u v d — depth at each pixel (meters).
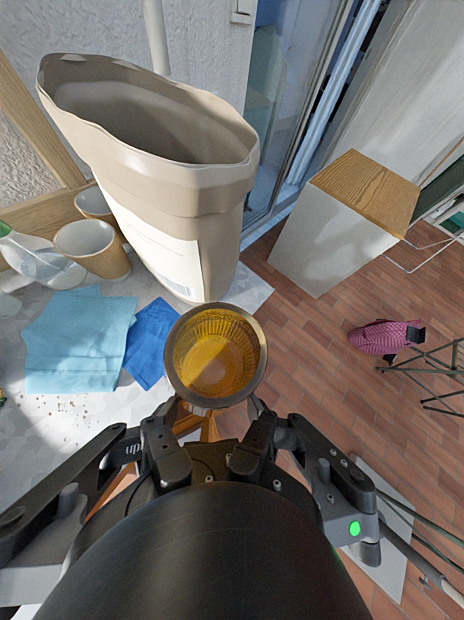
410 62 1.175
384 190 0.988
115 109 0.214
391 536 0.797
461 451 1.193
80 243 0.326
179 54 0.369
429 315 1.711
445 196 1.374
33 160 0.315
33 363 0.275
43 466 0.243
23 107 0.240
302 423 0.102
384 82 1.302
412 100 1.275
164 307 0.376
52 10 0.234
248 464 0.061
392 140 1.475
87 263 0.292
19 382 0.277
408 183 1.104
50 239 0.372
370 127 1.507
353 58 1.328
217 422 0.999
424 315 1.698
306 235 1.134
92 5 0.254
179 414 0.981
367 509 0.057
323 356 1.302
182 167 0.121
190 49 0.377
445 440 1.204
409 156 1.473
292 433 0.104
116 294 0.369
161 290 0.393
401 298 1.738
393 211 0.898
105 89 0.198
